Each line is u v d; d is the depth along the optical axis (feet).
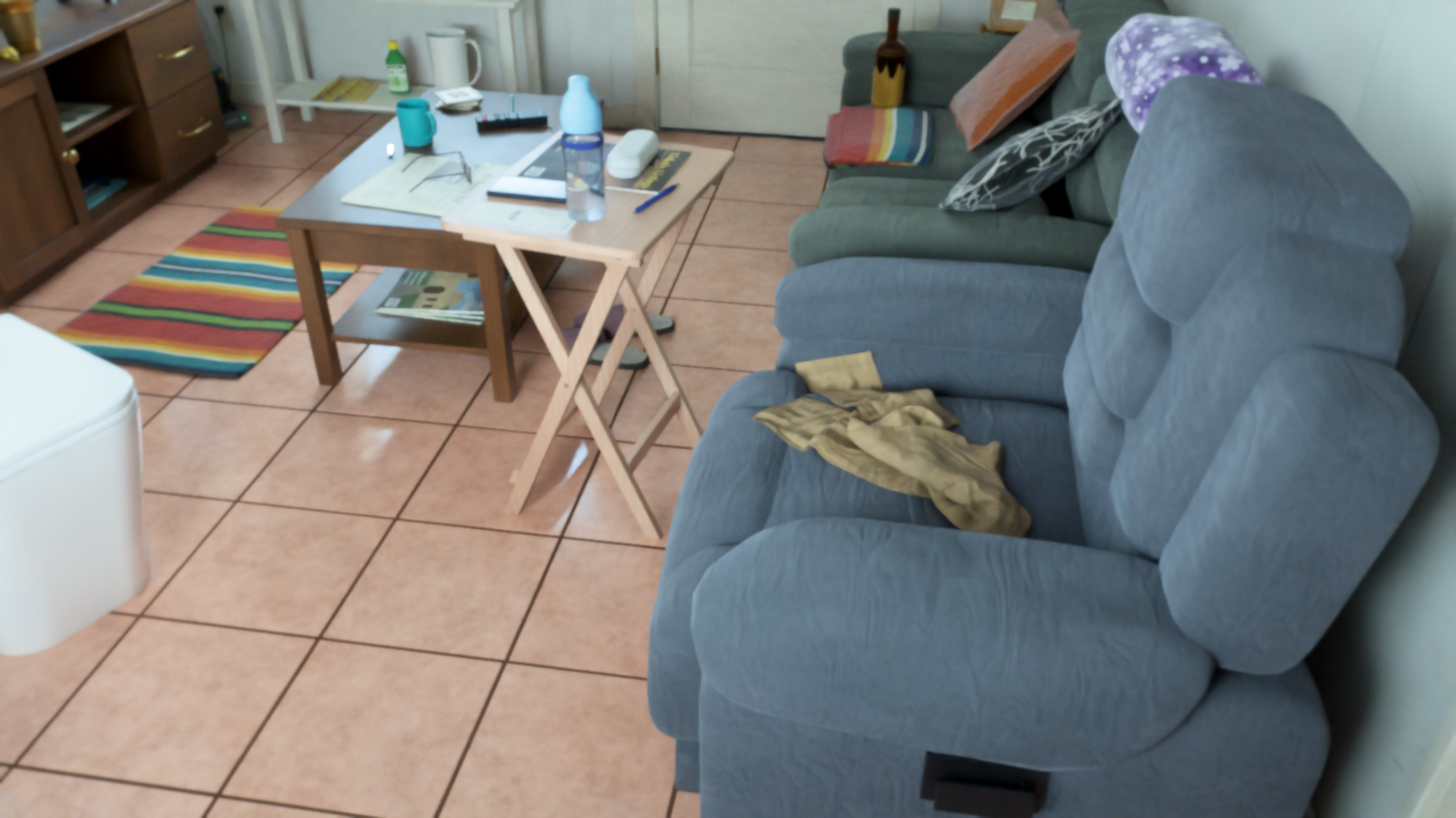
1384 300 3.839
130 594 7.000
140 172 11.793
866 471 5.624
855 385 6.533
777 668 4.222
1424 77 5.059
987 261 6.877
